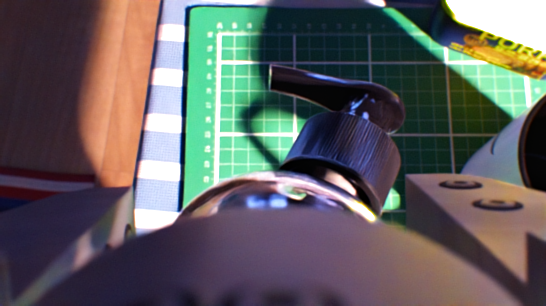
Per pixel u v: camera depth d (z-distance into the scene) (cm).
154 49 47.0
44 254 10.3
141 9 145.3
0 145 137.2
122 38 143.5
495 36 42.6
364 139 17.6
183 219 5.7
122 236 14.1
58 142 137.5
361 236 5.0
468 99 45.4
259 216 5.4
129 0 145.8
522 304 8.5
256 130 44.7
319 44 46.3
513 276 8.7
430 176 15.1
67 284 5.1
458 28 43.3
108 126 138.5
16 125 138.3
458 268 5.2
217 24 46.6
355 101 19.2
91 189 15.2
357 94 19.4
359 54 46.2
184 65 46.2
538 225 10.9
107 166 136.4
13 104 139.5
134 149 137.4
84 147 137.4
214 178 43.8
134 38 143.6
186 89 45.8
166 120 45.2
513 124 34.7
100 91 140.4
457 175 15.1
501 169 34.3
